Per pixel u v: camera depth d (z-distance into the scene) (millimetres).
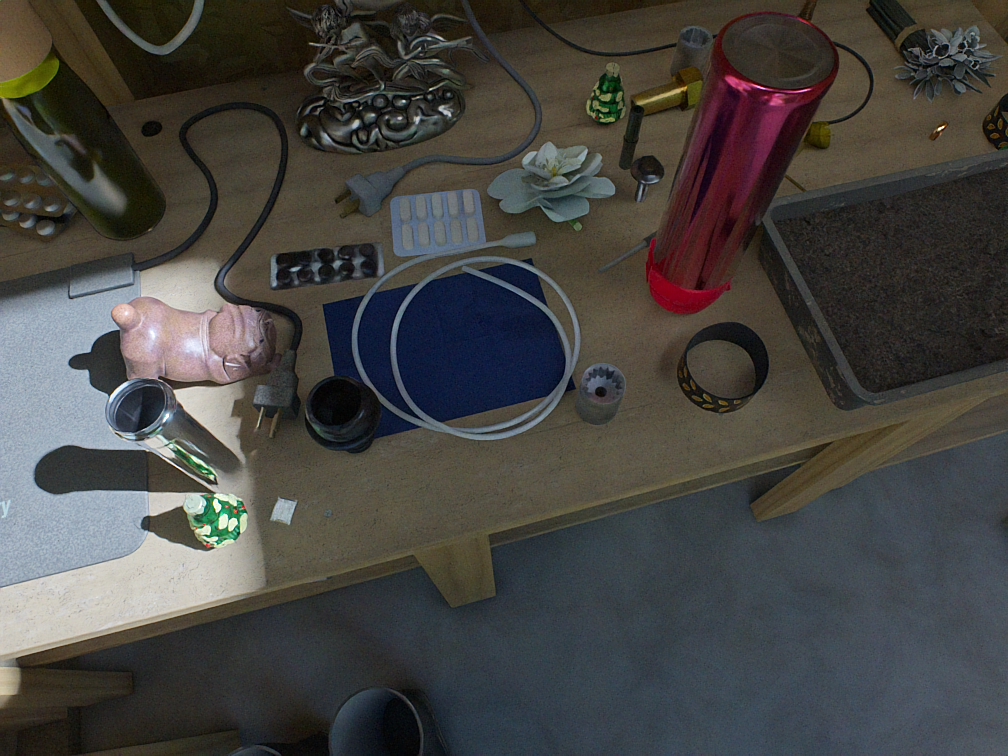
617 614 1270
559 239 570
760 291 549
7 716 1010
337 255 561
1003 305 494
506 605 1276
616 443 492
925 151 616
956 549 1323
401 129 601
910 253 518
